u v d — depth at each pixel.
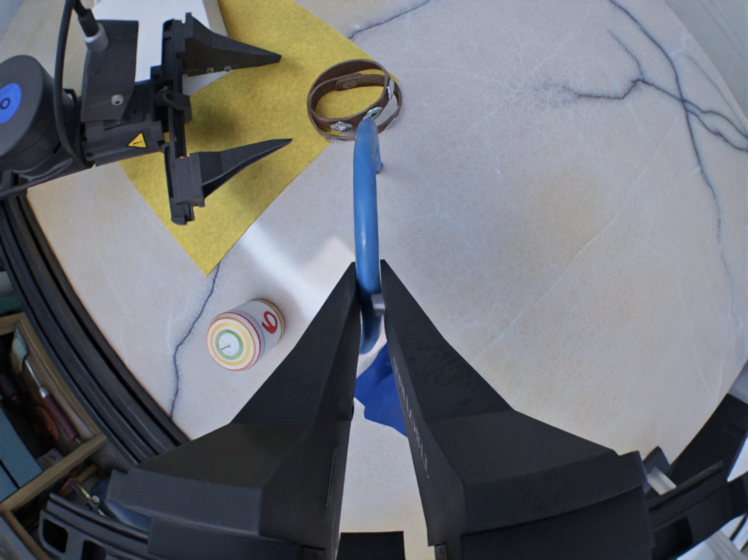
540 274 0.293
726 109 0.247
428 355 0.069
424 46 0.276
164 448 0.295
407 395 0.073
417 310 0.081
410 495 0.325
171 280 0.315
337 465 0.075
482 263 0.295
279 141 0.234
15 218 0.283
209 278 0.312
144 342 0.326
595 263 0.288
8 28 0.292
